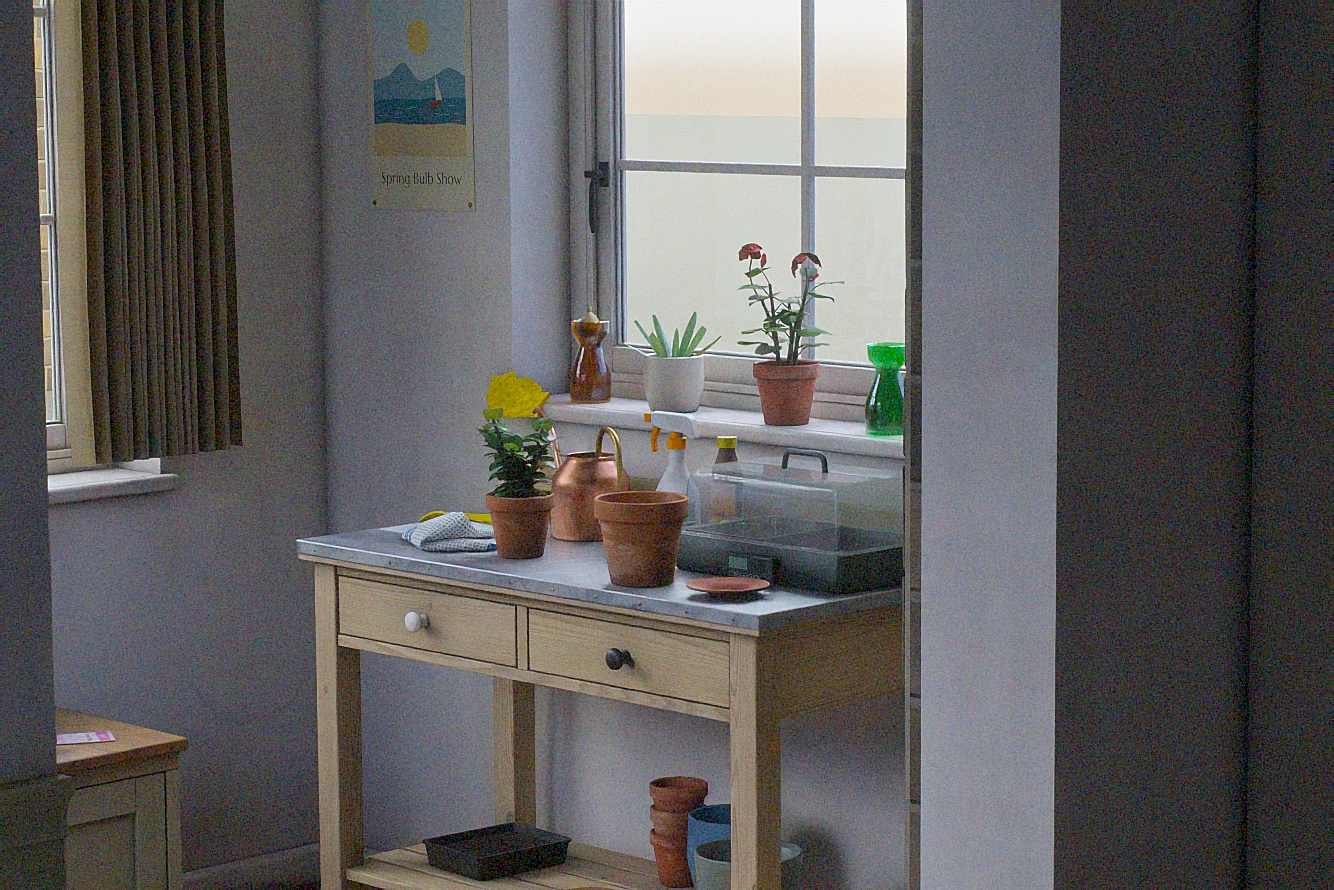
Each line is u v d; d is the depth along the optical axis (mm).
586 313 5892
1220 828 4530
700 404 5841
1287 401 4441
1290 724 4486
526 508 5344
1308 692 4460
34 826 3097
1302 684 4466
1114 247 4249
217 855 6273
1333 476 4399
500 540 5379
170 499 6123
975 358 4280
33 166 3053
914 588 4393
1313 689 4454
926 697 4395
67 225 5810
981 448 4287
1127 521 4318
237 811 6299
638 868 5632
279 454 6300
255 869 6319
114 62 5824
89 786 5503
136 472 6123
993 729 4317
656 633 5027
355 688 5625
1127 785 4367
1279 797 4510
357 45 6201
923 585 4381
